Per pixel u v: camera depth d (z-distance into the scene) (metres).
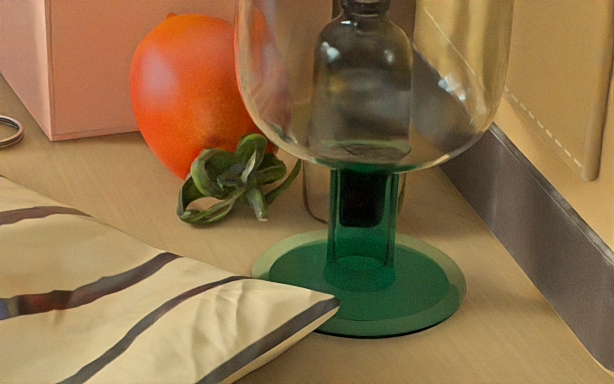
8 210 0.571
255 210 0.608
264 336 0.510
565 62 0.527
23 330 0.520
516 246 0.594
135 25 0.661
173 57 0.610
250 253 0.600
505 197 0.599
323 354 0.543
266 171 0.617
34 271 0.548
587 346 0.545
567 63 0.526
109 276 0.565
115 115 0.677
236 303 0.519
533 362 0.548
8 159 0.653
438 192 0.656
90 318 0.541
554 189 0.558
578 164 0.525
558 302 0.563
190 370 0.493
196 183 0.606
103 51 0.661
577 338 0.559
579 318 0.548
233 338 0.505
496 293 0.587
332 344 0.549
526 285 0.594
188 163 0.616
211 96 0.605
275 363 0.536
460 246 0.617
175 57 0.610
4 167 0.647
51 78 0.656
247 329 0.509
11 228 0.560
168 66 0.609
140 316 0.528
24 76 0.689
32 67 0.674
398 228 0.626
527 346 0.557
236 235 0.611
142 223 0.614
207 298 0.524
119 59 0.666
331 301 0.525
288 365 0.535
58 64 0.655
